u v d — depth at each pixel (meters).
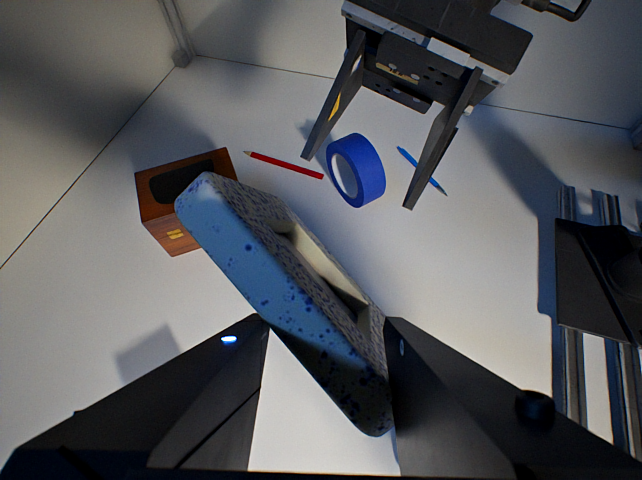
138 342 0.500
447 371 0.079
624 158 0.649
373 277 0.541
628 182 0.620
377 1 0.179
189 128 0.726
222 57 0.842
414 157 0.666
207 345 0.095
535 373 0.463
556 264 0.517
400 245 0.568
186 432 0.058
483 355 0.477
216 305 0.525
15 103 0.529
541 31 0.594
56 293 0.543
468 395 0.066
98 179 0.661
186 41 0.822
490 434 0.052
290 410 0.449
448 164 0.654
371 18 0.188
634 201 0.599
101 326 0.514
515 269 0.541
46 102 0.573
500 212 0.595
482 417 0.058
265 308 0.127
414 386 0.094
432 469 0.077
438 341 0.105
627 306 0.468
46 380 0.477
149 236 0.592
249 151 0.678
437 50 0.182
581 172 0.635
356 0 0.184
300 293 0.126
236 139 0.705
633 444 0.403
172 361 0.082
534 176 0.633
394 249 0.565
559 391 0.451
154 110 0.758
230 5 0.726
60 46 0.571
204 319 0.514
